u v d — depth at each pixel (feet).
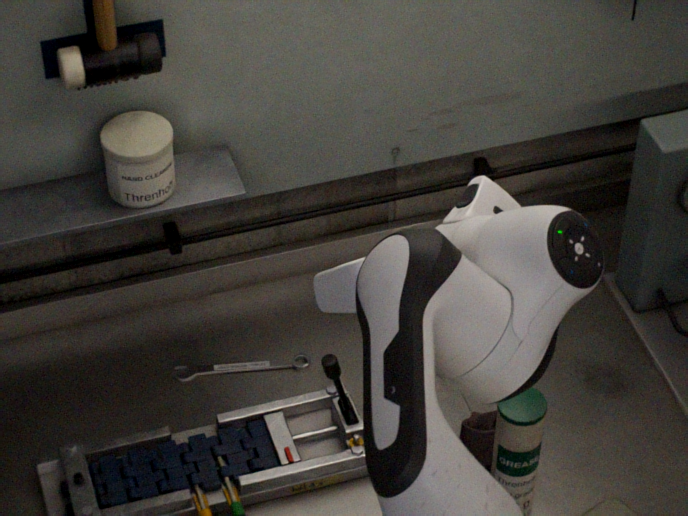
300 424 6.748
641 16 7.050
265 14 6.431
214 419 6.853
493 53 6.935
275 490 6.512
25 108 6.380
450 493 4.027
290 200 7.252
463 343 4.472
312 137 6.943
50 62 6.270
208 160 6.746
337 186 7.282
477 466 4.116
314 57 6.653
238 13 6.388
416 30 6.721
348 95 6.847
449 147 7.230
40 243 6.971
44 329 7.211
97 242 7.068
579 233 4.570
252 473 6.478
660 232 6.921
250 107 6.728
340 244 7.422
